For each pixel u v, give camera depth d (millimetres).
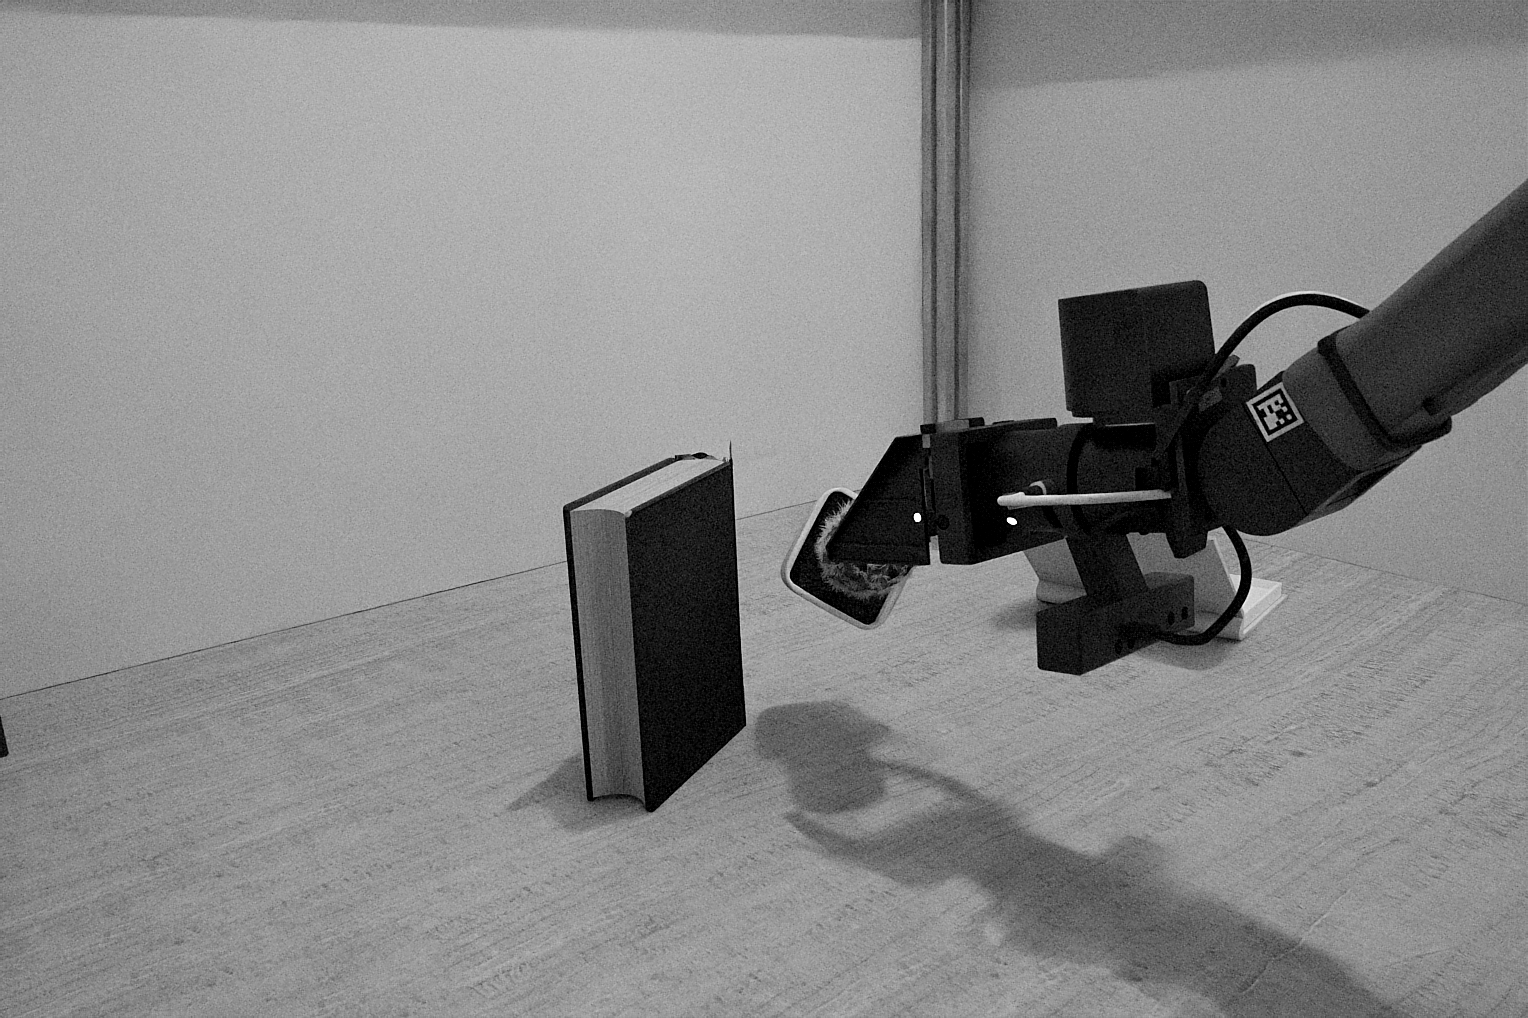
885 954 648
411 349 1164
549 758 876
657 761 797
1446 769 813
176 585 1078
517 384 1235
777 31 1340
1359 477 549
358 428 1148
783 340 1424
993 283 1498
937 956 645
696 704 839
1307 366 542
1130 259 1339
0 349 967
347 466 1149
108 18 968
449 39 1130
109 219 995
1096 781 815
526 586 1235
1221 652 1011
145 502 1051
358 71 1088
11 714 984
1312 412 542
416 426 1181
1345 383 528
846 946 656
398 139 1120
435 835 781
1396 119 1094
